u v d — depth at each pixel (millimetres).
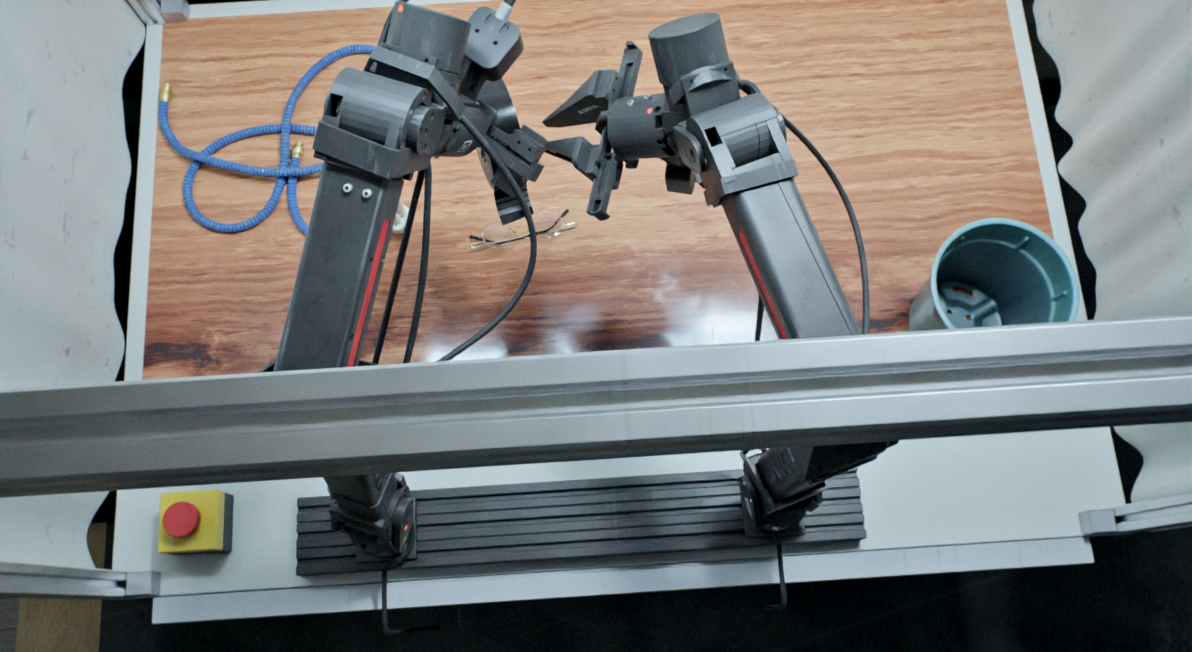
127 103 1763
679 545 1170
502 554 1169
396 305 1283
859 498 1189
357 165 721
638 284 1288
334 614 1911
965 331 314
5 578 939
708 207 1316
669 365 312
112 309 1278
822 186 1323
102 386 311
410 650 1893
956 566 1194
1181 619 1896
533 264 869
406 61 760
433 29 770
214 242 1309
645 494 1187
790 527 1169
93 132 1240
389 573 1194
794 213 776
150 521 1213
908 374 317
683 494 1186
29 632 1902
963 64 1370
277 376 312
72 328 1148
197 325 1278
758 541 1171
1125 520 1169
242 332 1275
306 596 1190
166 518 1136
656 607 1910
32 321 1070
